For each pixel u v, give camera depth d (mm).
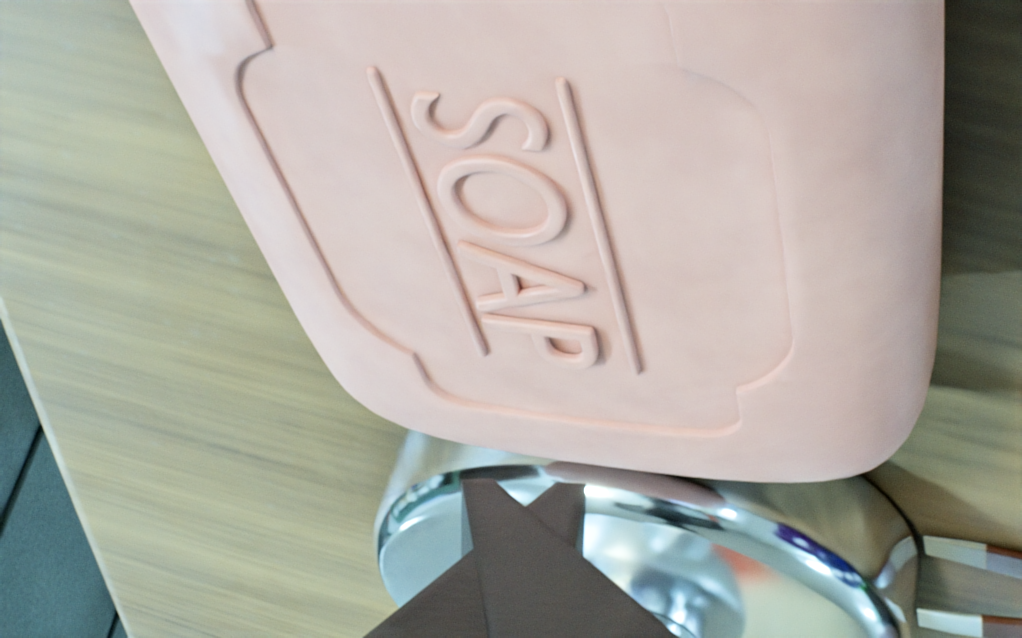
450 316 140
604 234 122
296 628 299
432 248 131
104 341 222
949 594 218
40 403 246
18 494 1683
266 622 301
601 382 142
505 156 118
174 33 118
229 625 309
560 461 188
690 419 145
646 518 185
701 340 133
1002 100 138
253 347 211
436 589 64
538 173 118
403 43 110
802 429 142
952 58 135
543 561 67
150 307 210
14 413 1639
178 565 288
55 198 193
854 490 194
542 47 107
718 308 129
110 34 163
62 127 180
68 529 1910
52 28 165
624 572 198
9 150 187
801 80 105
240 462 243
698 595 198
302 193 131
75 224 197
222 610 303
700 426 146
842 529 190
